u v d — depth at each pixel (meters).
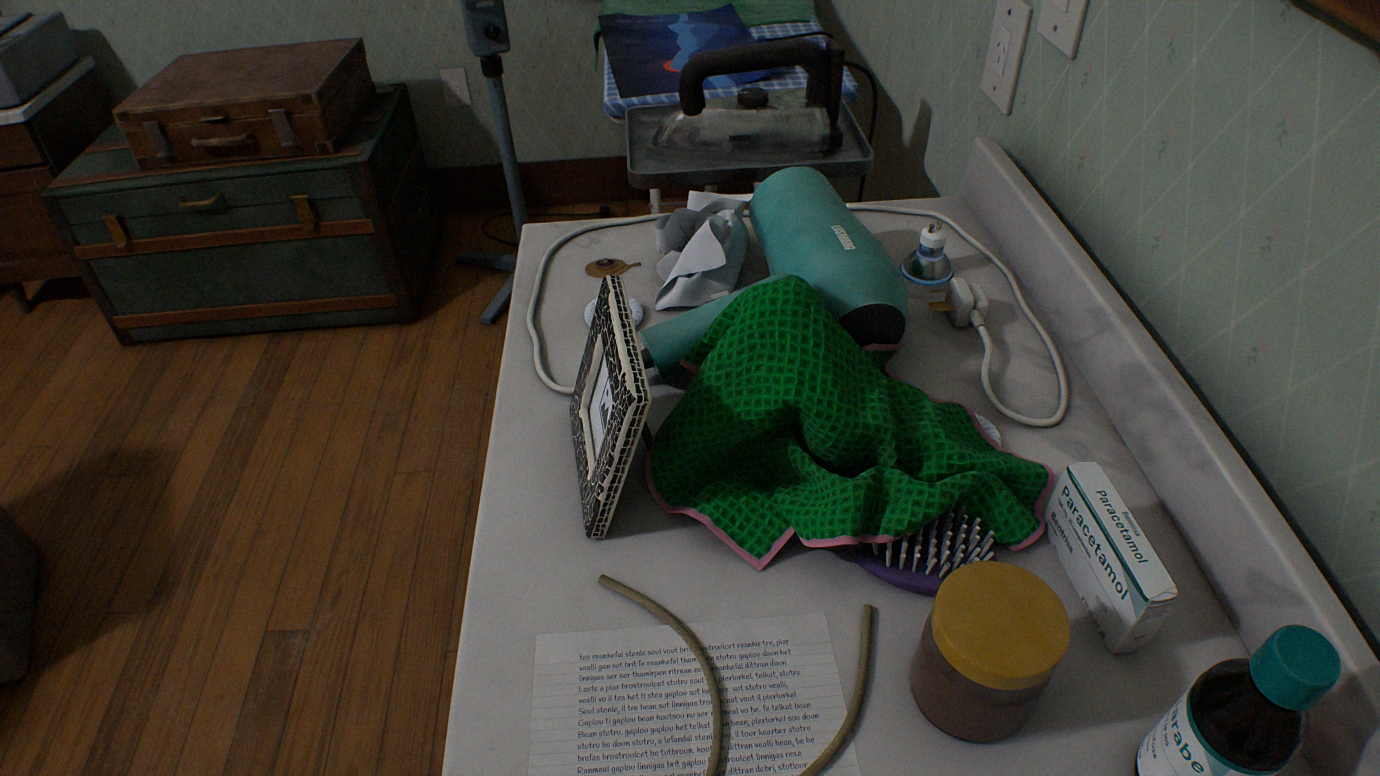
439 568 1.566
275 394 1.968
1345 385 0.419
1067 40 0.683
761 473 0.568
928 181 1.088
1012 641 0.386
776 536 0.517
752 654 0.472
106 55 2.169
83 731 1.305
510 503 0.565
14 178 1.947
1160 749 0.377
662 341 0.622
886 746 0.427
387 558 1.588
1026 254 0.725
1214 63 0.505
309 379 2.007
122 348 2.134
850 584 0.506
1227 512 0.470
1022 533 0.514
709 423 0.519
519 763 0.427
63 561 1.588
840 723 0.438
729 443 0.532
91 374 2.054
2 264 2.119
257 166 1.845
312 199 1.891
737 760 0.425
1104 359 0.606
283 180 1.851
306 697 1.364
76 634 1.455
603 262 0.776
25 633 1.412
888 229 0.818
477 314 2.187
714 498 0.529
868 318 0.604
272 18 2.157
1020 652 0.381
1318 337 0.438
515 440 0.611
